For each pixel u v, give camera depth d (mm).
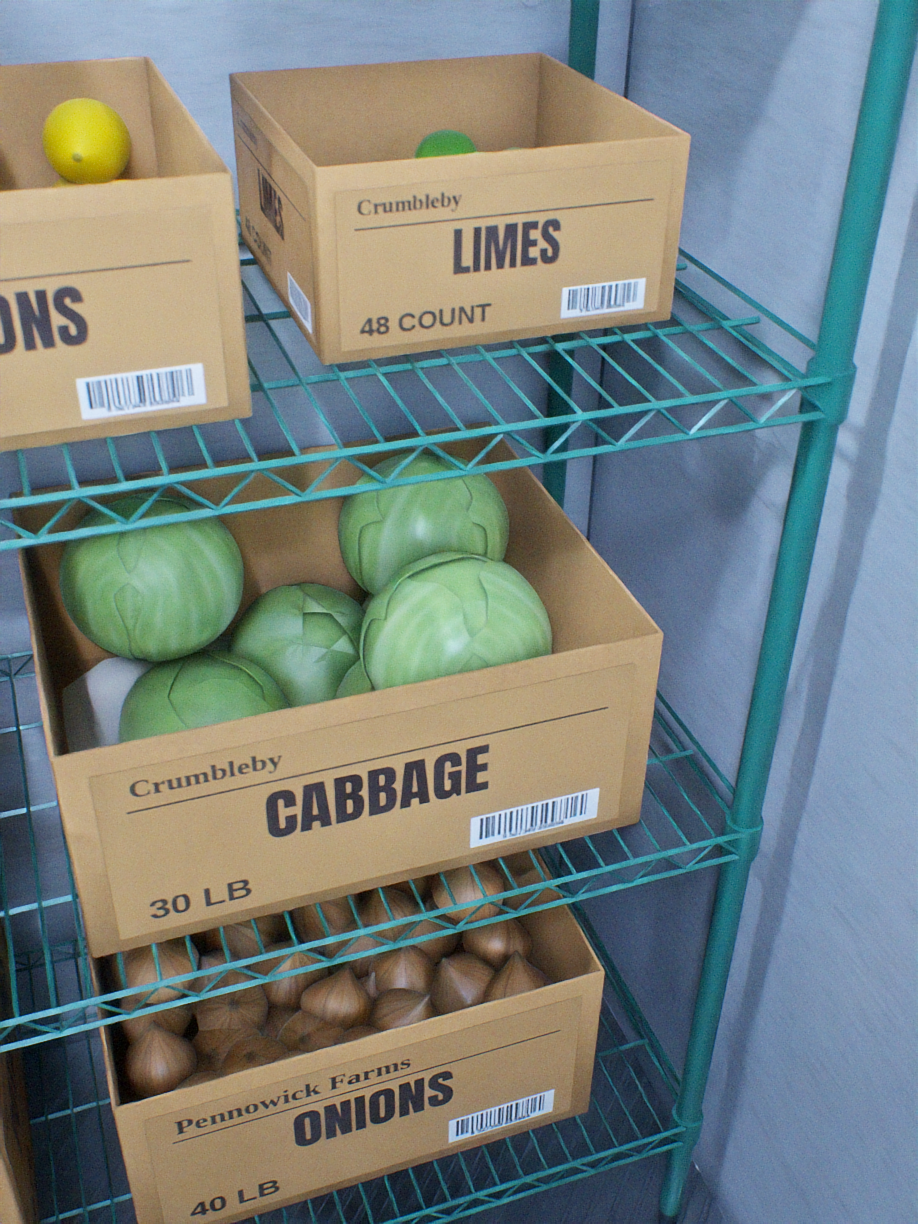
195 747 918
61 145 895
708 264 1142
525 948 1401
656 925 1524
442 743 995
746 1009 1339
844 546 1024
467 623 1010
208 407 801
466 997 1355
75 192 708
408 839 1040
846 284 843
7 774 1417
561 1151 1554
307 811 987
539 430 1402
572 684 1006
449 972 1367
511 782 1043
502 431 811
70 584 1103
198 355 781
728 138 1075
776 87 999
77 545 1105
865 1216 1184
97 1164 1533
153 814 938
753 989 1315
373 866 1044
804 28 953
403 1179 1522
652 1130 1578
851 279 840
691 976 1455
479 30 1150
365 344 880
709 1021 1264
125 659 1293
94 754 892
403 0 1115
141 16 1055
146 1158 1168
